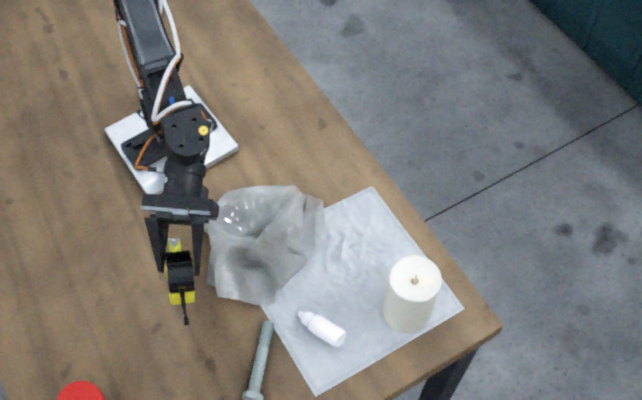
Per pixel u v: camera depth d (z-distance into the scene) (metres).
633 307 2.012
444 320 1.164
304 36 2.664
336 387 1.100
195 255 0.991
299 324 1.162
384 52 2.614
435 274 1.079
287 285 1.203
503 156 2.336
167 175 0.985
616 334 1.963
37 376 1.103
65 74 1.493
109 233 1.262
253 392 1.066
